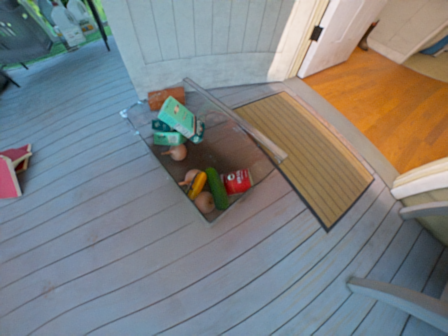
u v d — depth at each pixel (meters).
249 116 0.752
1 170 0.471
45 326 0.328
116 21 0.441
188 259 0.460
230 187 0.489
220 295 0.413
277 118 0.756
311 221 0.527
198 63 0.694
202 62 0.695
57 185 0.548
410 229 0.503
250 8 0.527
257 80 0.872
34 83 0.936
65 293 0.370
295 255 0.471
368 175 0.619
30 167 0.580
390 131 0.791
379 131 0.780
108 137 0.675
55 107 0.784
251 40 0.657
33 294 0.359
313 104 0.836
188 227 0.506
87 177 0.574
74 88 0.873
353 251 0.472
